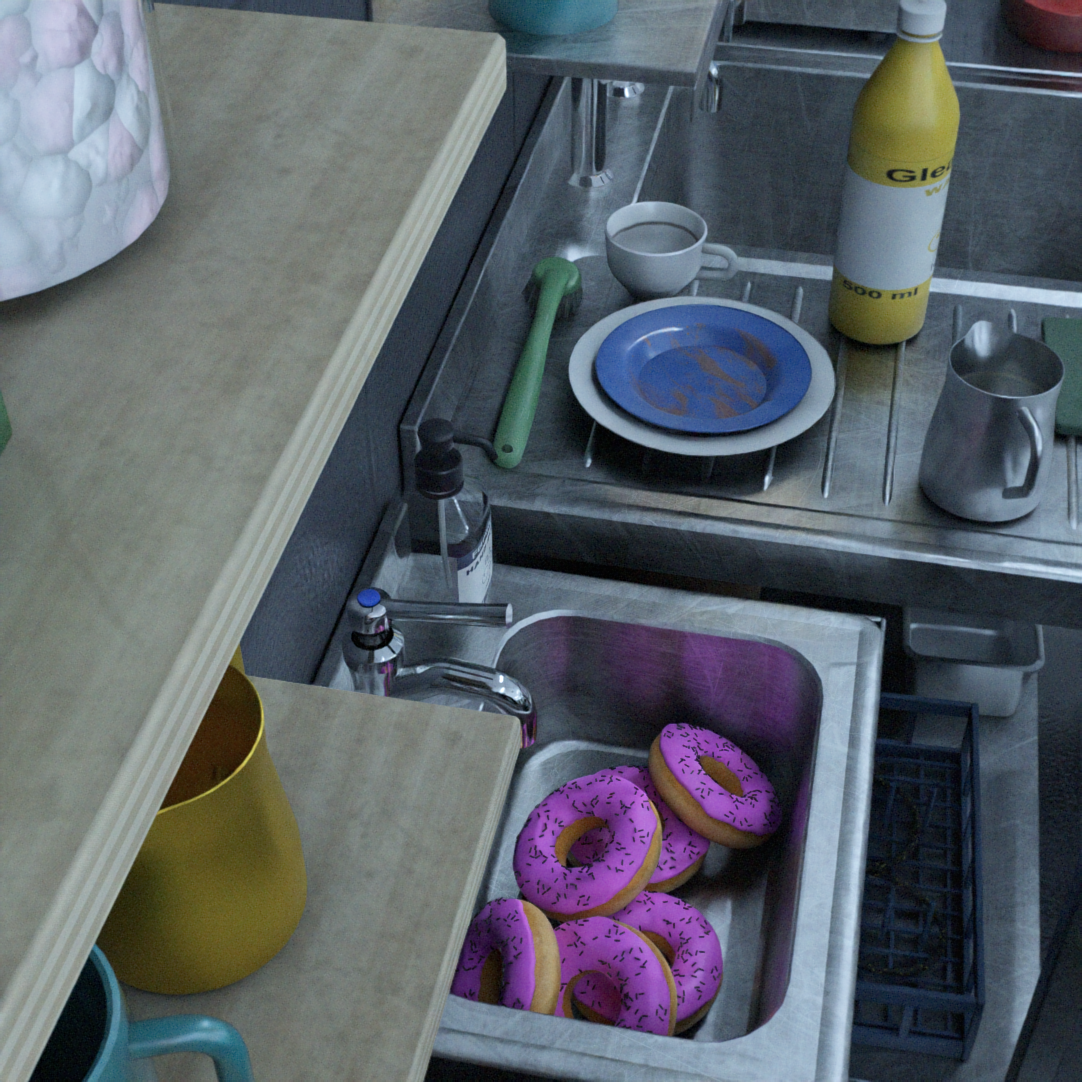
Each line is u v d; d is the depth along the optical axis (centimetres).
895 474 127.1
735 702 121.4
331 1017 55.7
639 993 102.4
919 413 132.7
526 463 128.3
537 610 119.7
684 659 120.0
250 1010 55.9
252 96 44.0
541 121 154.3
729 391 133.1
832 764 109.0
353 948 57.6
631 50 101.2
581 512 123.1
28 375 35.0
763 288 145.8
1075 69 174.4
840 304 138.4
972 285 145.1
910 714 192.6
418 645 117.2
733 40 179.7
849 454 128.9
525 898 116.0
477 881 60.9
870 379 136.0
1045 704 230.5
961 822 187.7
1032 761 196.9
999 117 173.8
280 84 44.5
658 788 115.5
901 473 127.2
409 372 123.0
